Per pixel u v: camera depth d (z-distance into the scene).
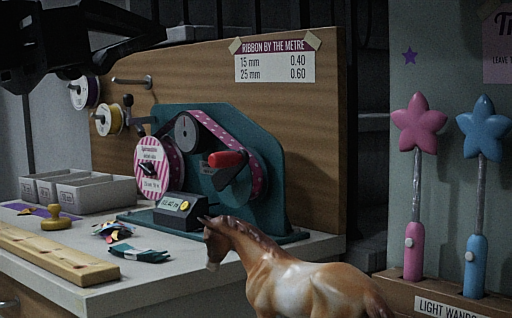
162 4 1.253
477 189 0.606
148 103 1.152
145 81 1.126
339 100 0.791
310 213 0.887
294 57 0.829
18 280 0.815
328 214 0.859
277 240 0.811
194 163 0.943
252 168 0.799
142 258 0.773
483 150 0.583
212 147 0.898
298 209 0.905
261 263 0.524
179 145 0.899
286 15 1.452
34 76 0.372
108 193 1.103
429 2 0.619
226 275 0.754
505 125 0.554
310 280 0.480
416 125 0.640
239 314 0.799
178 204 0.896
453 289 0.663
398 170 0.722
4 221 1.085
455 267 0.691
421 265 0.694
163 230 0.920
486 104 0.567
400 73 0.680
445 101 0.643
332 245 0.853
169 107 0.959
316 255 0.838
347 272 0.469
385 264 0.888
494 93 0.592
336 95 0.790
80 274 0.676
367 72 1.379
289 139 0.882
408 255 0.693
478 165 0.598
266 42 0.864
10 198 1.998
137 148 0.990
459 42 0.606
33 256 0.780
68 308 0.692
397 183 0.729
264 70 0.883
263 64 0.882
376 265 0.879
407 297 0.692
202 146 0.874
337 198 0.838
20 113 1.767
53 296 0.722
